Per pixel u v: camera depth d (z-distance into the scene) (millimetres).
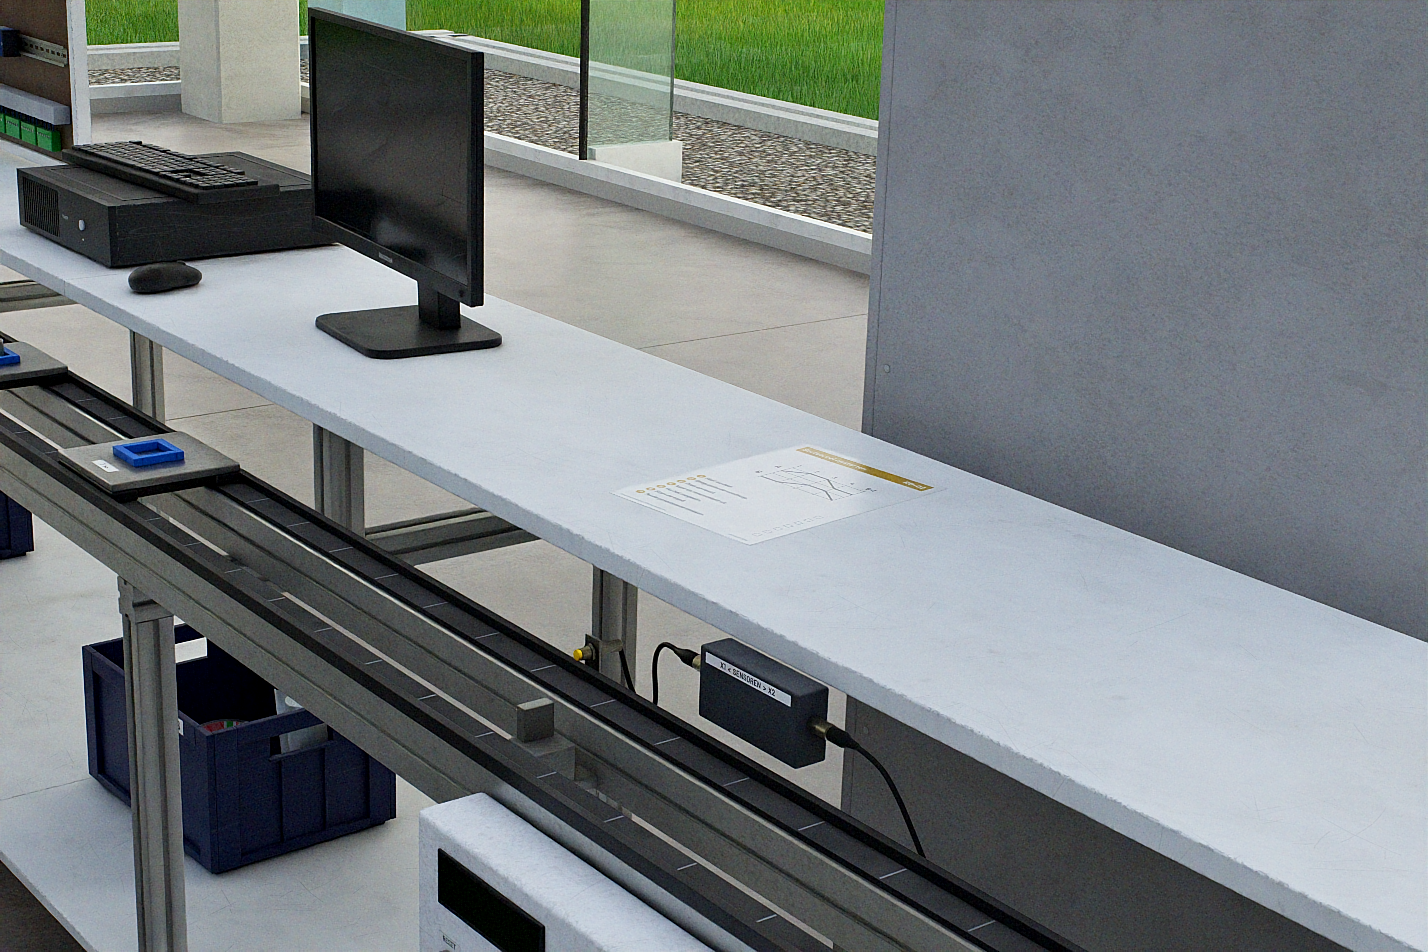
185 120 10974
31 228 3459
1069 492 2446
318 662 2152
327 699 2149
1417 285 2048
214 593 2324
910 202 2576
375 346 2821
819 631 1965
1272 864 1568
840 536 2214
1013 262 2458
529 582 4922
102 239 3240
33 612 4045
